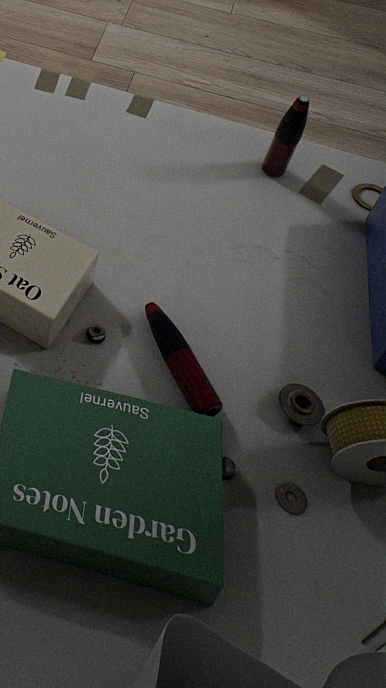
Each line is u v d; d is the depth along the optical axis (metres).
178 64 2.244
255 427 0.575
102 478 0.514
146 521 0.499
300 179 0.741
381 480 0.549
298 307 0.645
